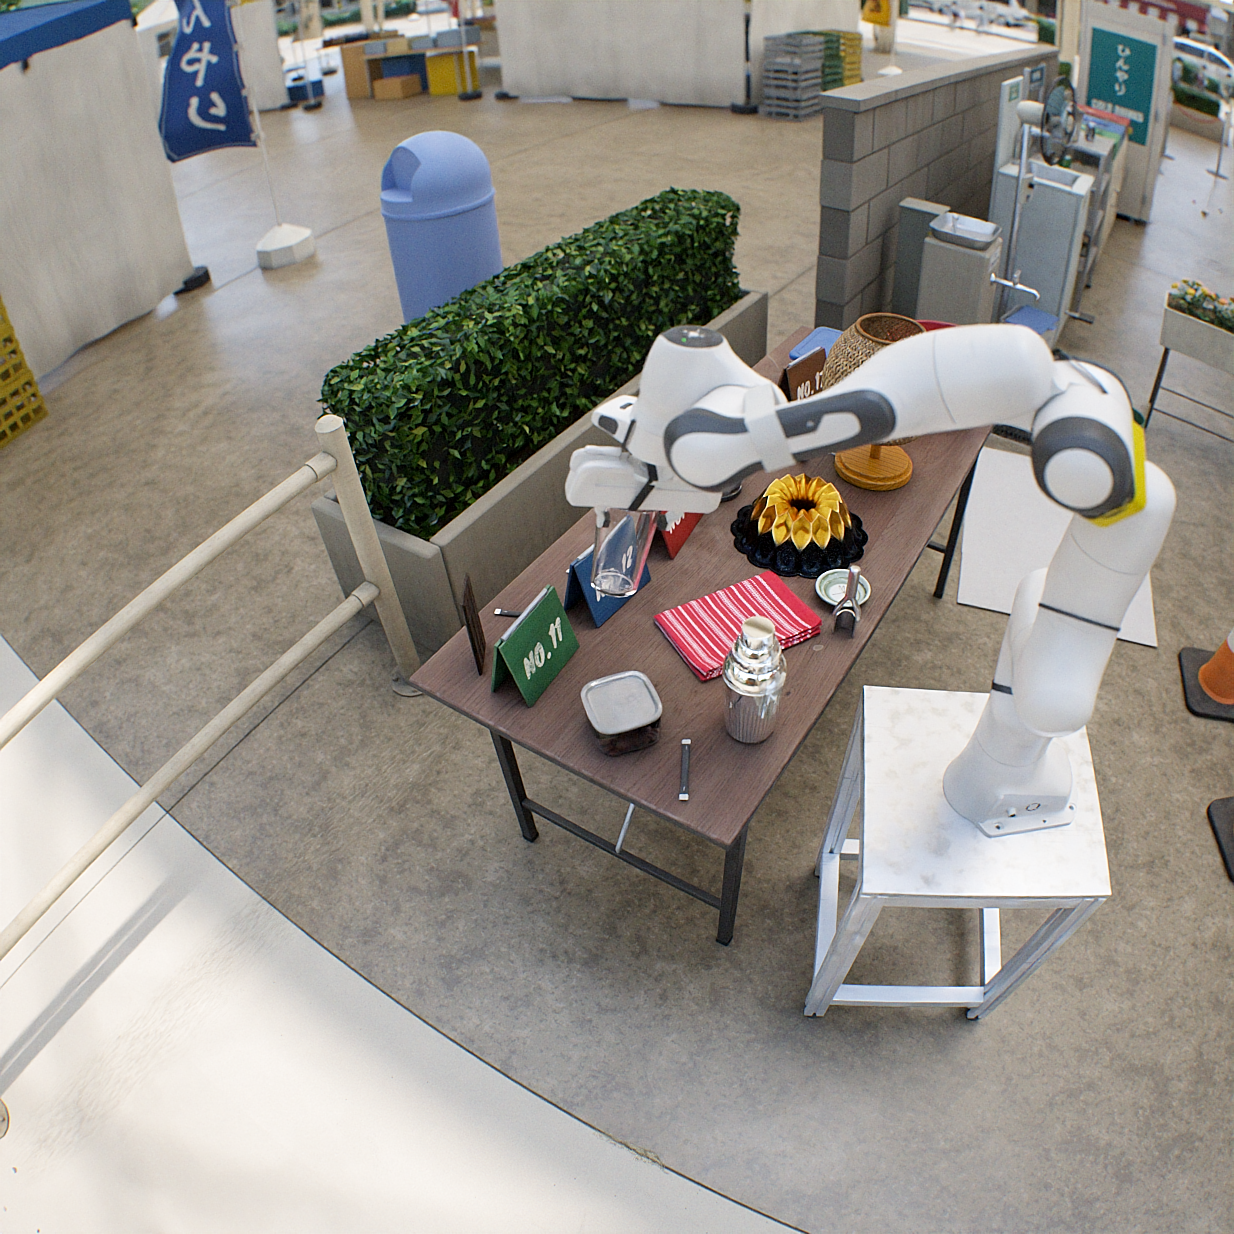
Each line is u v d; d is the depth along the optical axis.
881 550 1.600
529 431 2.391
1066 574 0.883
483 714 1.374
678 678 1.407
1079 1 9.229
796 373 1.860
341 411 1.999
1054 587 0.908
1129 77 4.286
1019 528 2.667
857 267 2.962
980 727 1.138
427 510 2.129
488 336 2.047
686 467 0.925
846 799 1.615
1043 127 2.595
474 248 3.219
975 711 1.353
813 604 1.509
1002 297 3.274
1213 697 2.097
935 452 1.820
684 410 0.998
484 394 2.144
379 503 2.300
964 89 3.334
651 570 1.589
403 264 3.243
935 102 3.046
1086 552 0.844
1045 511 2.726
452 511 2.254
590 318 2.401
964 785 1.199
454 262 3.216
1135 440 0.756
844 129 2.483
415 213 3.032
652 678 1.410
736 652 1.184
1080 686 0.904
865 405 0.818
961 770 1.205
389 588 2.072
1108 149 3.222
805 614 1.468
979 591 2.470
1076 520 0.856
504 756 1.708
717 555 1.609
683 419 0.914
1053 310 3.379
